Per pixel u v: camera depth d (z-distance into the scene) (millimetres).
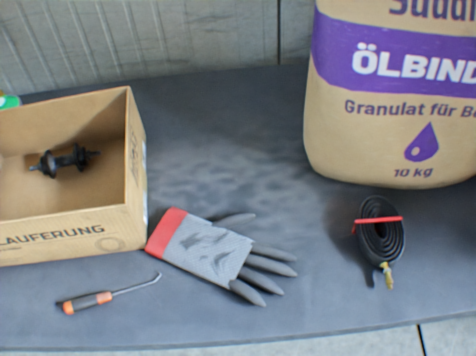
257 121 881
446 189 765
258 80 945
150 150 859
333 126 663
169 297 691
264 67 967
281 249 701
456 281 668
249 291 657
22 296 704
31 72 1131
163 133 880
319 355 814
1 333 668
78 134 848
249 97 919
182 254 707
